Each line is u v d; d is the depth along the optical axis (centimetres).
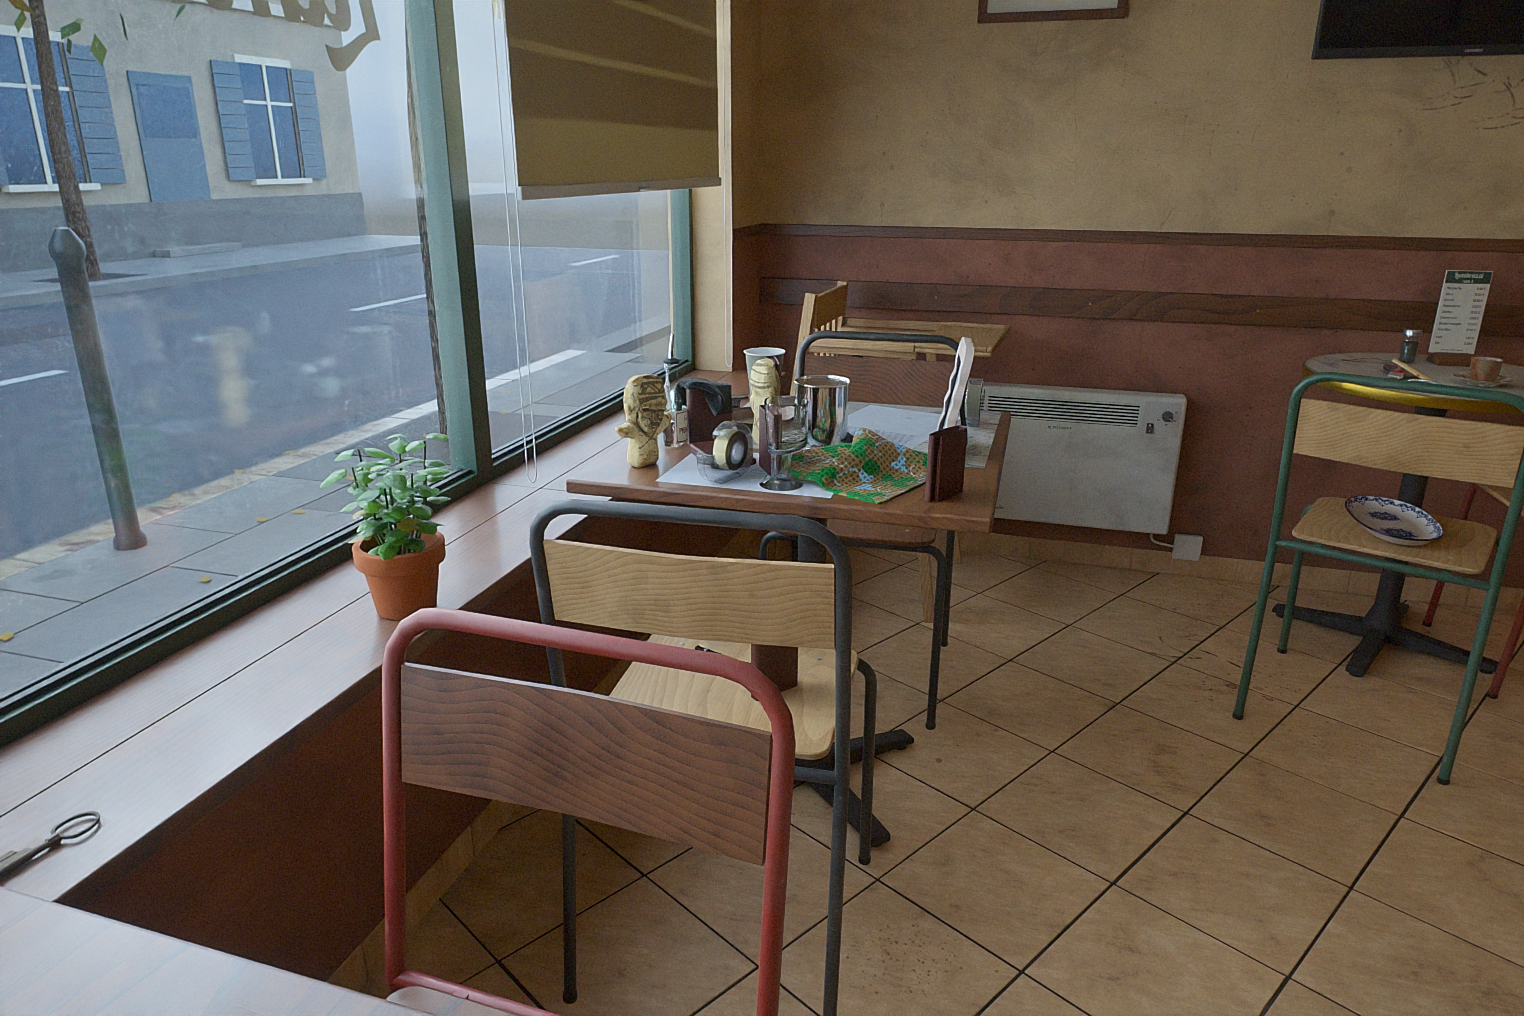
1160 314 294.0
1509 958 165.3
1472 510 287.0
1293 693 247.3
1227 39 269.4
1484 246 266.1
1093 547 322.6
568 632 91.7
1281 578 308.2
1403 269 273.7
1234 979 160.9
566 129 200.1
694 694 156.8
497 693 96.3
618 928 171.3
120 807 101.1
